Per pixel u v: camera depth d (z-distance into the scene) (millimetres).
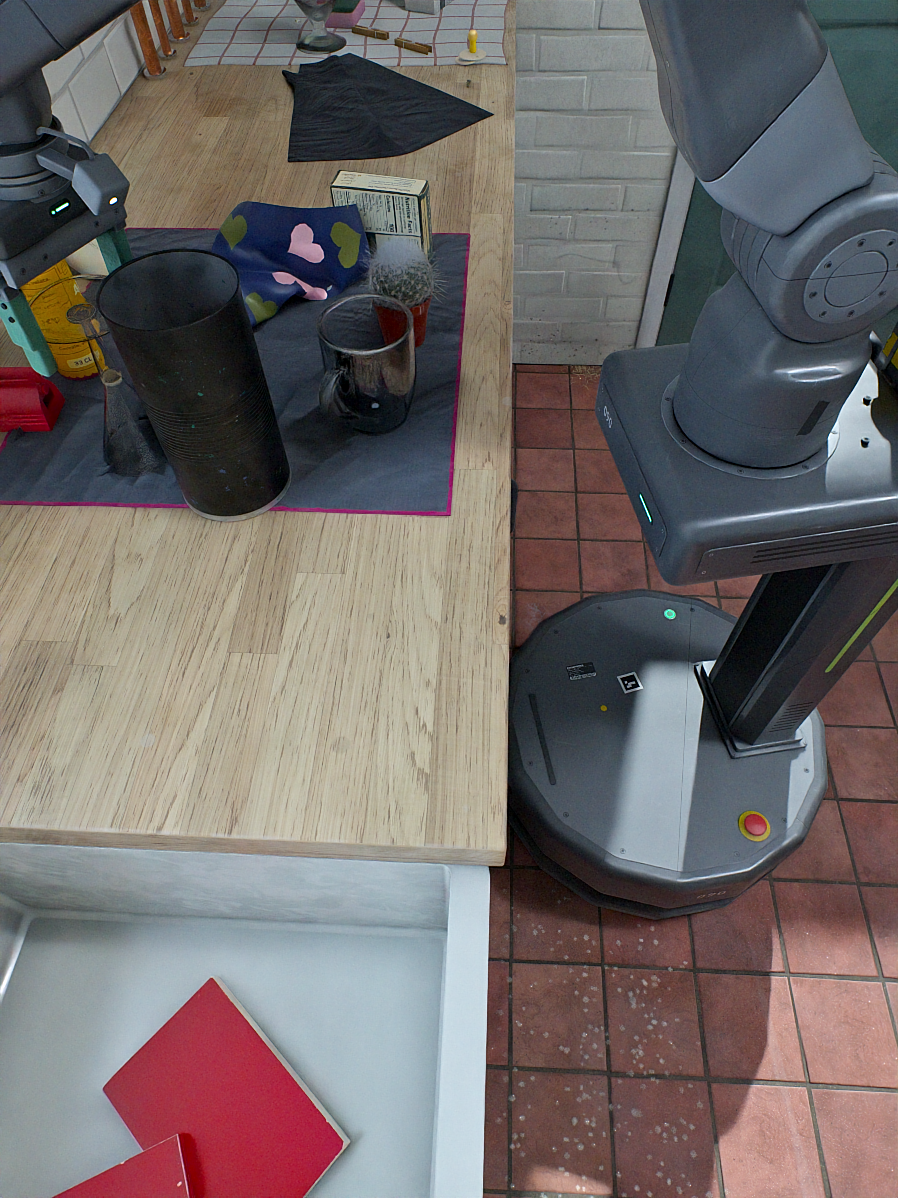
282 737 555
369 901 634
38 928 714
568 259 1946
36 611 623
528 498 1909
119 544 664
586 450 2006
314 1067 646
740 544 662
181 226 969
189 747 551
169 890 638
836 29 1526
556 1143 1146
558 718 1281
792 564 703
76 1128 623
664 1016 1242
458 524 672
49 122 491
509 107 1157
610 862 1143
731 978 1273
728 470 678
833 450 691
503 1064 1206
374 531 669
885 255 528
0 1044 659
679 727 1268
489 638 603
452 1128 451
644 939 1310
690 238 1883
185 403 565
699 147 467
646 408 730
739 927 1318
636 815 1183
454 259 915
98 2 374
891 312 2022
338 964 692
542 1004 1254
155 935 709
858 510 659
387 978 685
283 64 1258
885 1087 1182
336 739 554
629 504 1894
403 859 534
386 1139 617
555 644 1366
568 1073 1199
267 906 666
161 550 659
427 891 599
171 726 561
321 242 828
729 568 688
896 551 715
